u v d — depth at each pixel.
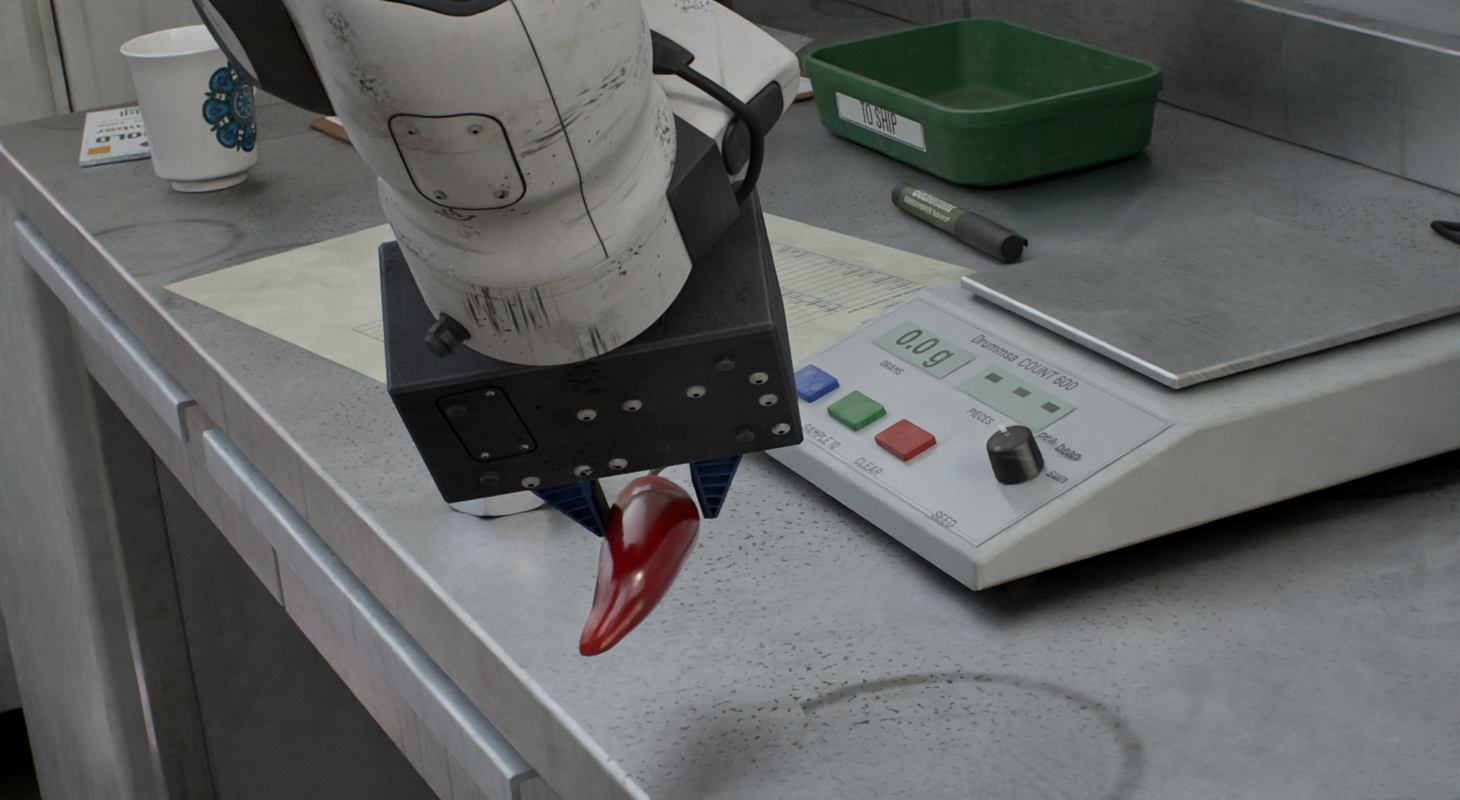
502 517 1.135
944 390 1.116
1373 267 1.146
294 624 2.240
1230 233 1.210
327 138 1.801
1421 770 0.860
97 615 2.163
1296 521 1.055
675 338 0.817
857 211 1.520
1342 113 1.517
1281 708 0.909
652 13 0.811
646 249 0.761
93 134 1.852
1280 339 1.072
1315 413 1.046
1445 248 1.359
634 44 0.703
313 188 1.680
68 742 2.466
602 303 0.765
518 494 1.136
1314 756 0.875
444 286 0.761
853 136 1.648
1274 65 1.566
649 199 0.749
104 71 2.044
